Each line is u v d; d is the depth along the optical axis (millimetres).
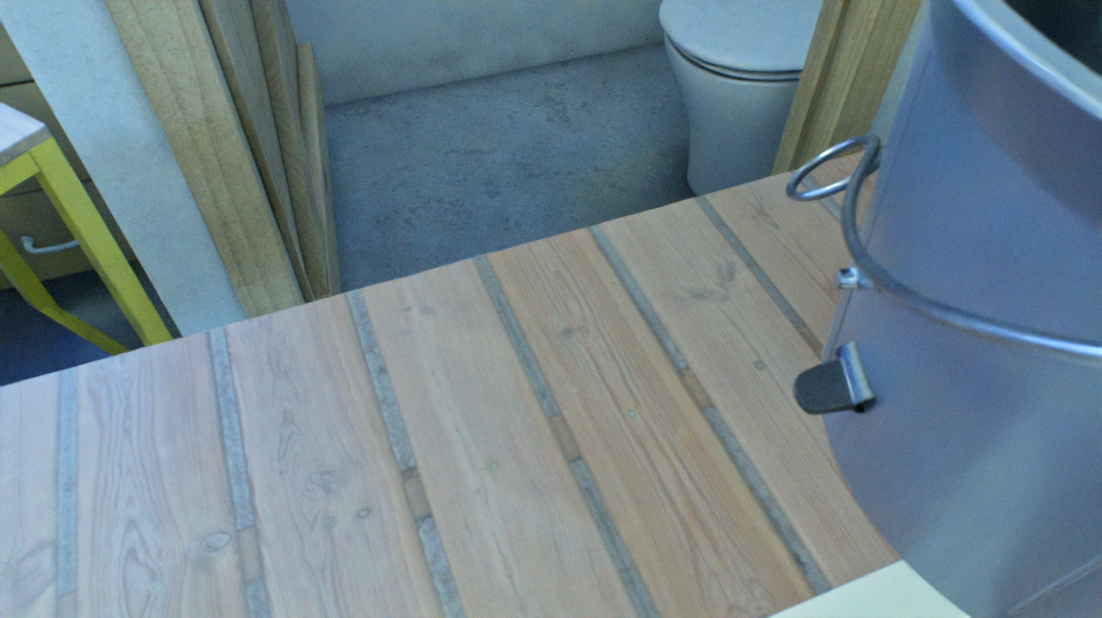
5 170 830
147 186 796
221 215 839
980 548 273
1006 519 254
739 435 361
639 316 408
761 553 323
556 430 362
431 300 414
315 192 1350
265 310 966
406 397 373
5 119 853
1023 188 195
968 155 214
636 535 328
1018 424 228
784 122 1522
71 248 1422
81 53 678
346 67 1966
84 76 693
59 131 1255
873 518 328
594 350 393
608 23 2142
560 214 1758
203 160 783
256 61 1076
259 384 377
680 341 397
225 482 342
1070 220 185
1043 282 199
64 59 677
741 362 389
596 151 1911
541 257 436
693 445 357
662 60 2187
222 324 974
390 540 325
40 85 686
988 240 213
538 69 2151
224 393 374
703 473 348
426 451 354
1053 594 259
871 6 961
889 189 272
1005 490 247
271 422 363
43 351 1177
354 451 353
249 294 937
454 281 424
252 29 1092
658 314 409
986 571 278
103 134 739
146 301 1071
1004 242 207
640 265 433
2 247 1258
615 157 1896
